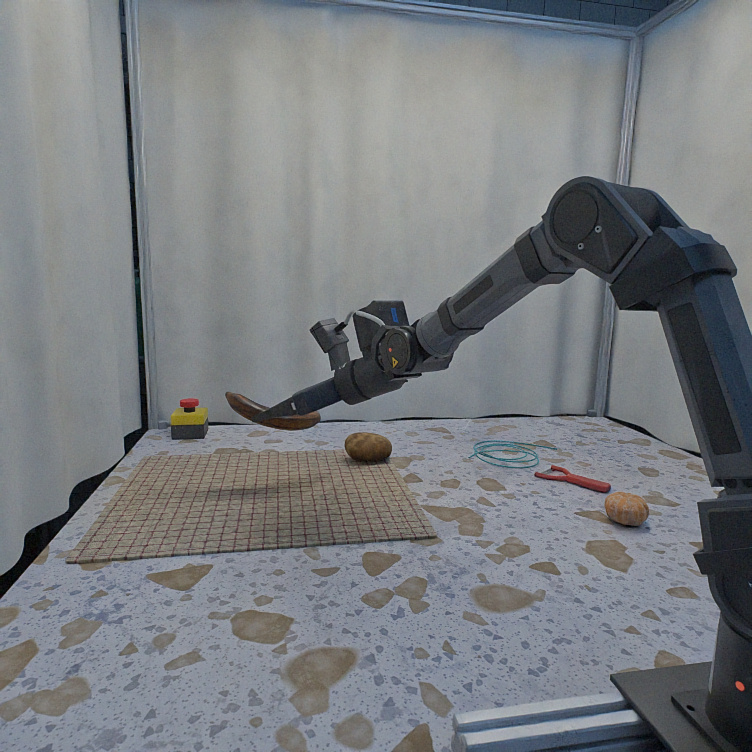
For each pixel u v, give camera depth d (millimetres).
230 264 1182
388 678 455
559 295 1333
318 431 1194
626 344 1329
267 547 665
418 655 483
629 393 1329
